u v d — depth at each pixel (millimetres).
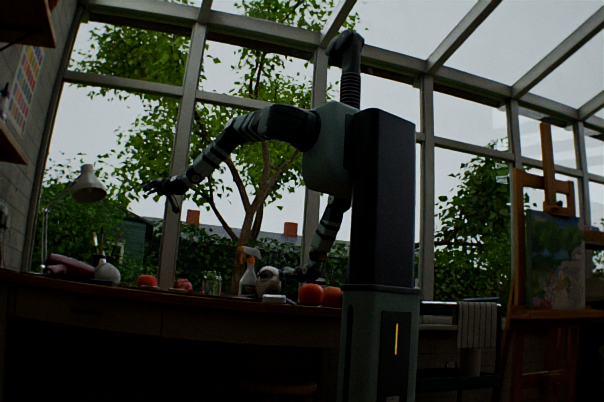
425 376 2208
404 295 1215
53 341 1824
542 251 2214
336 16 2335
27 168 1814
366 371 1109
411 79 2852
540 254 2206
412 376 1191
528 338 2592
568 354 2264
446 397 2350
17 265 1795
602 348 2467
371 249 1197
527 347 2578
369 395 1099
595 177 3088
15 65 1421
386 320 1163
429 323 2426
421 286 2474
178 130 2216
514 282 2252
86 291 1297
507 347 2241
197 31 2347
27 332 1686
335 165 1319
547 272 2200
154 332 1384
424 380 1807
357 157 1286
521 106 3042
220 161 1644
